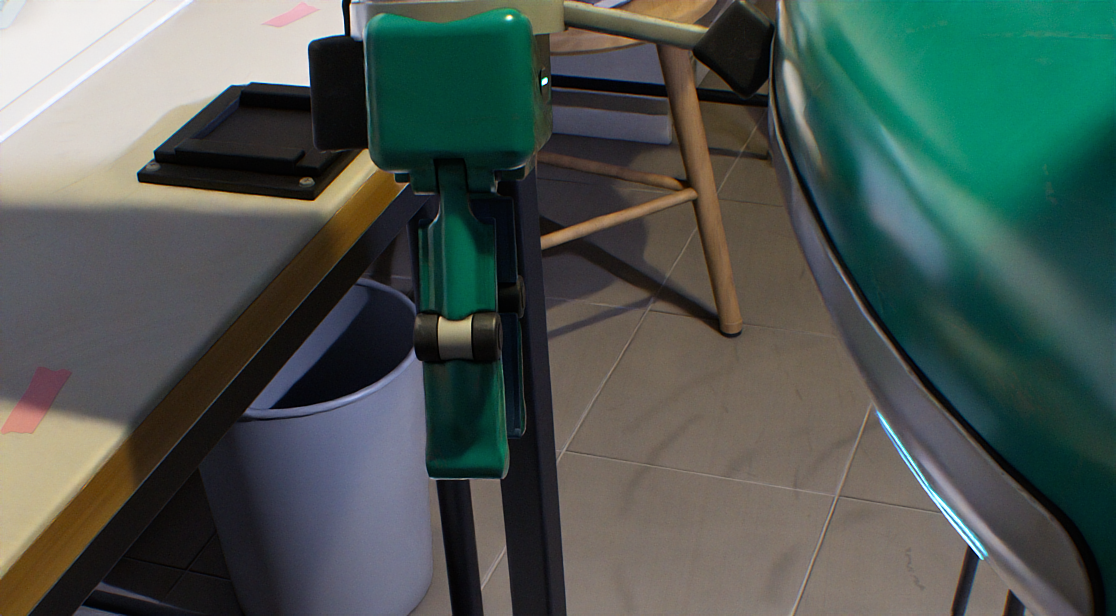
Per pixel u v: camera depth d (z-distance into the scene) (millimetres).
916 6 414
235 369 705
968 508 352
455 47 525
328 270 770
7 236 771
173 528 1852
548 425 1134
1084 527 315
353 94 553
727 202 2344
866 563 1715
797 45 440
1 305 720
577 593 1716
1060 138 349
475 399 556
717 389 1983
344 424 1528
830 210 407
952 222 347
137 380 663
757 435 1905
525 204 1032
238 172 791
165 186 797
